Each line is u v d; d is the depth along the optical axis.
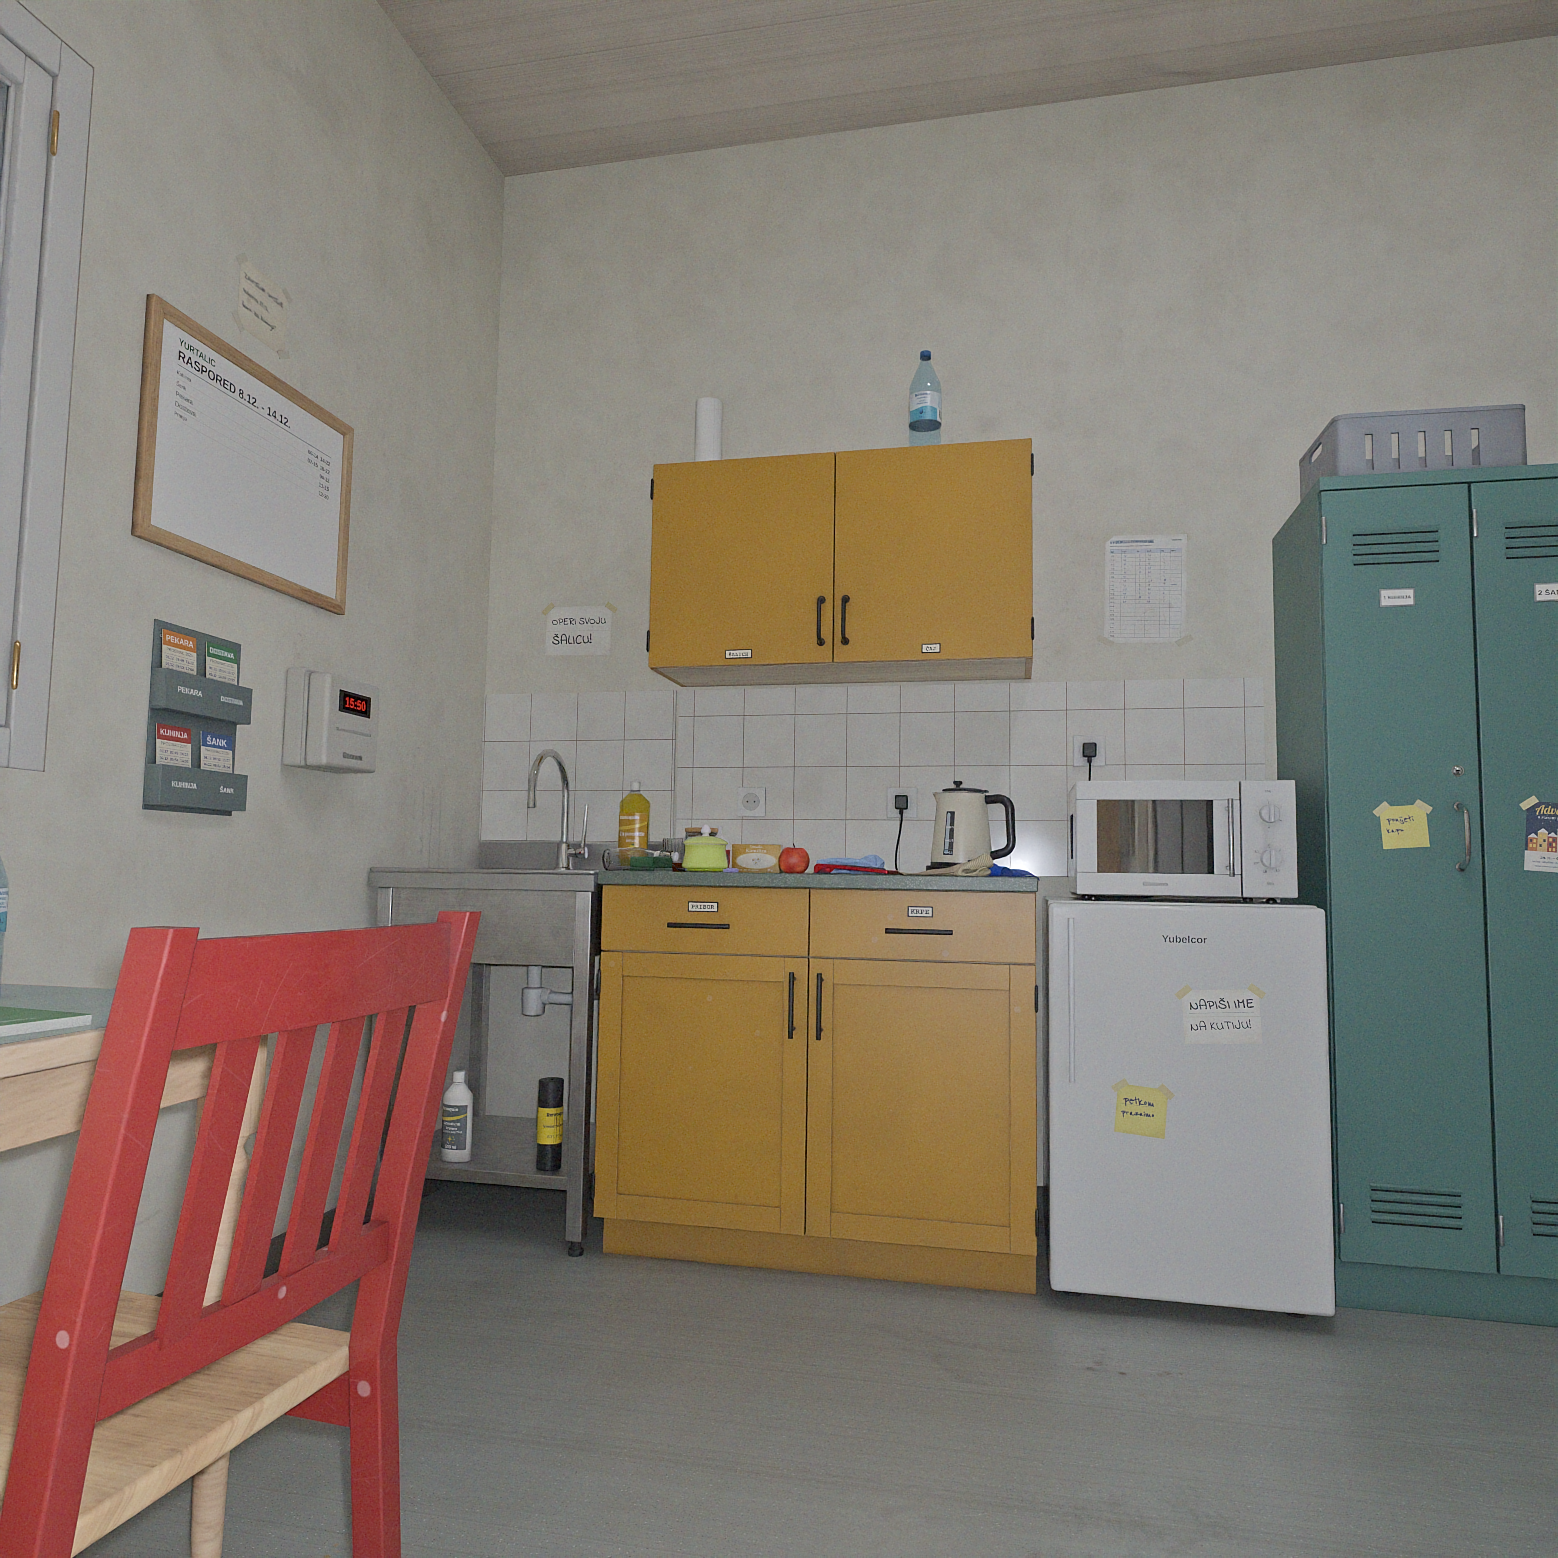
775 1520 1.494
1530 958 2.223
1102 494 2.933
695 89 3.020
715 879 2.455
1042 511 2.964
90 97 1.882
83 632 1.865
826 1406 1.816
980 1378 1.925
